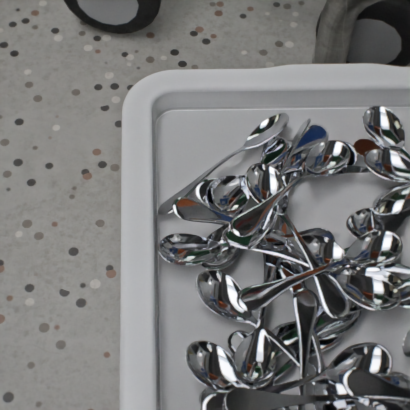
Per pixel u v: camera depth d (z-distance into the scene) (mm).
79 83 1024
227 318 620
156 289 637
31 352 836
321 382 601
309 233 671
